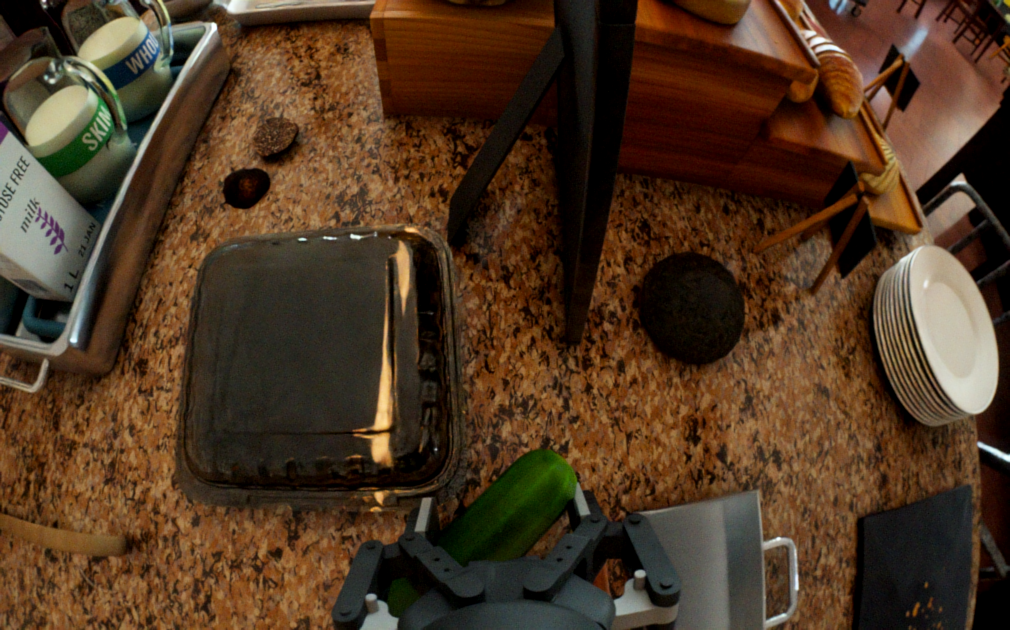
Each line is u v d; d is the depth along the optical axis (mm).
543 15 375
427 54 416
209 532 337
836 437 333
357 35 565
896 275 340
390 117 498
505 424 364
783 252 412
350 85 523
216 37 496
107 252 373
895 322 325
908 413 329
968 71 2143
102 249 366
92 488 351
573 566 167
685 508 324
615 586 307
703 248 418
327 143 487
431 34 393
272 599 316
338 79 529
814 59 256
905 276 321
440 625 127
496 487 236
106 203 434
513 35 383
